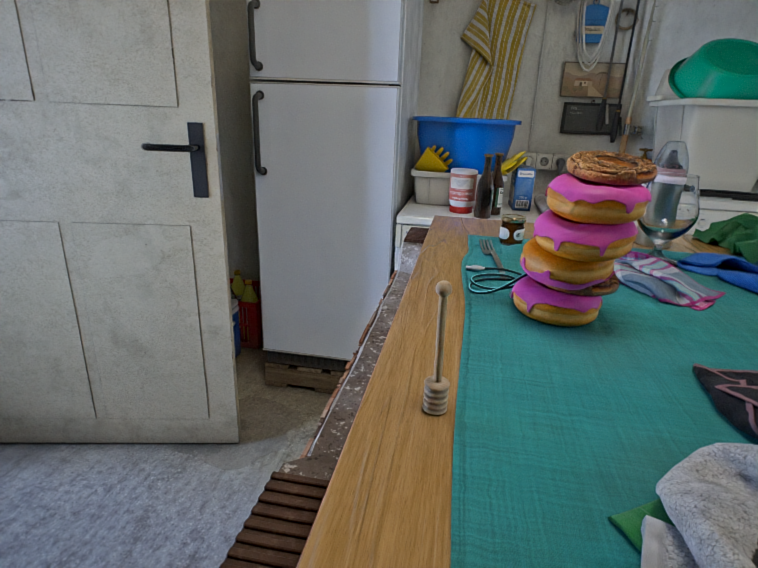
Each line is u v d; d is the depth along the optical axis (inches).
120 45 51.21
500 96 86.44
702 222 62.14
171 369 64.76
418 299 23.95
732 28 77.29
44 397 65.30
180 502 59.30
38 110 53.12
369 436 13.72
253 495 60.83
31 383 64.48
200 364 64.71
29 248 58.22
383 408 15.04
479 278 27.26
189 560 51.82
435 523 10.90
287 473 14.06
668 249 35.47
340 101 65.43
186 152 52.92
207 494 60.68
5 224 57.09
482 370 17.43
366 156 67.25
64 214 57.14
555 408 15.33
